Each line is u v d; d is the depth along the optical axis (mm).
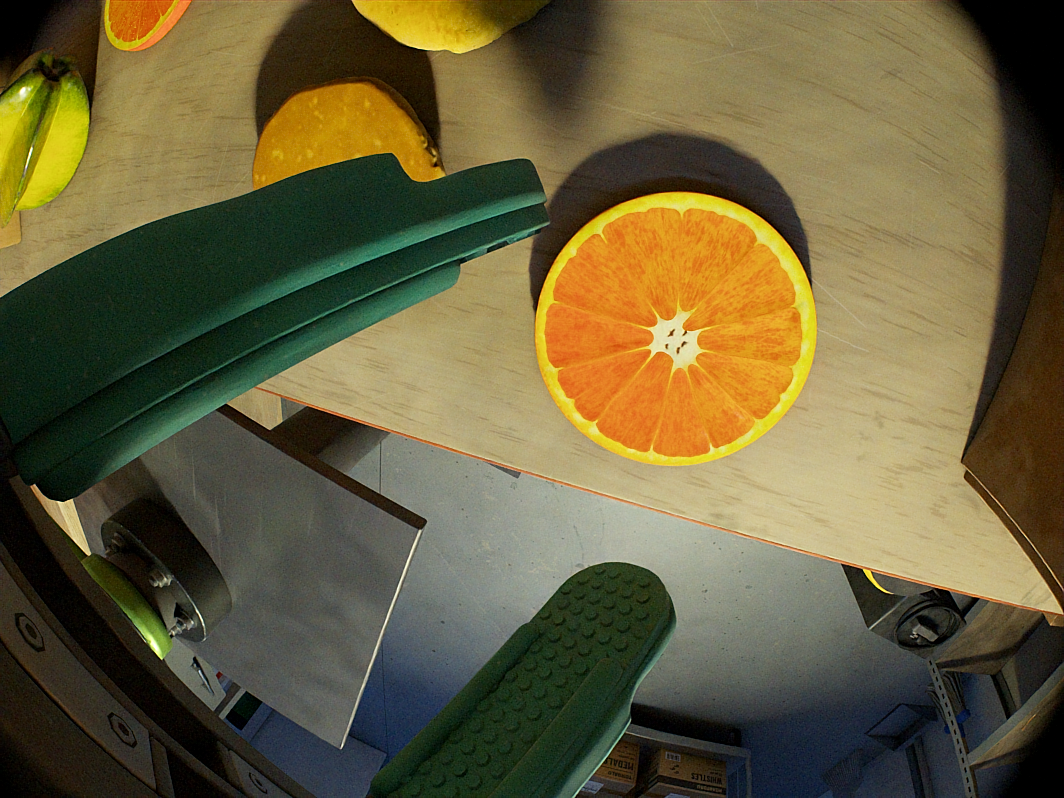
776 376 110
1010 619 933
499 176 54
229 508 351
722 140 94
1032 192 66
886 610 866
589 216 112
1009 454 83
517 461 151
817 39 74
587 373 125
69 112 120
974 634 1001
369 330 146
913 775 1191
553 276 116
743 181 97
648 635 84
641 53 90
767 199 97
